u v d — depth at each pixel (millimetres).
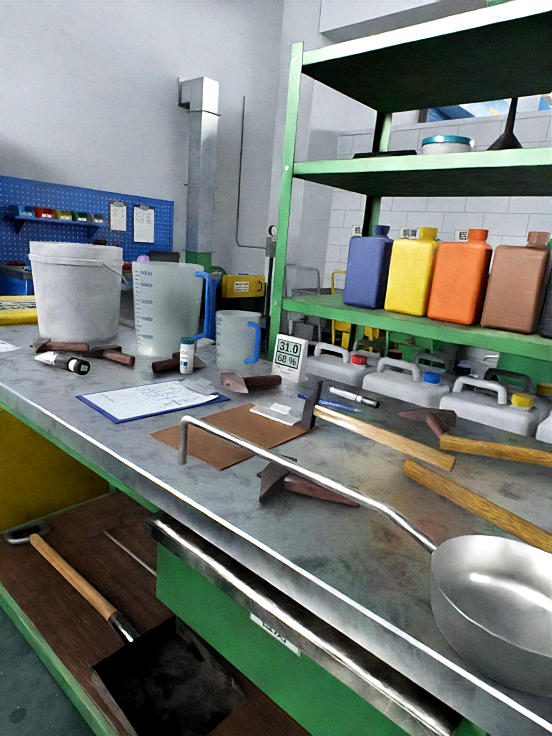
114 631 1200
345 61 1099
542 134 4234
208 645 1181
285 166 1217
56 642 1156
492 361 4776
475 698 374
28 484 1710
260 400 981
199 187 4492
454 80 1162
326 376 1315
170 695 1044
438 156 968
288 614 488
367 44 1034
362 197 5458
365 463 731
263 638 563
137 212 4355
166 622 1183
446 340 1010
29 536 1535
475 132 4587
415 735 399
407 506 617
